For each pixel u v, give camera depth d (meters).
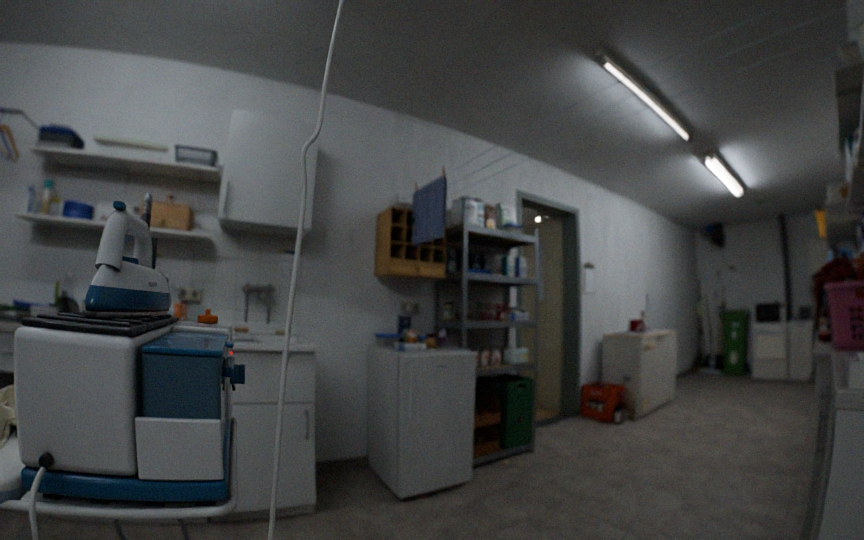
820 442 0.943
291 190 2.068
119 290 0.371
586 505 1.855
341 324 2.467
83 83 1.590
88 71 1.606
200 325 0.556
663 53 1.839
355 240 2.576
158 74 1.879
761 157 2.868
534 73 2.248
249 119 1.951
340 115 2.582
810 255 4.044
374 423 2.338
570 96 2.469
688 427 2.952
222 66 2.096
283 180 2.046
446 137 3.087
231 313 2.080
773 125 2.277
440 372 2.152
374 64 2.221
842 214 1.898
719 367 5.373
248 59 2.065
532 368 2.847
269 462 1.613
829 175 2.863
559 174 3.884
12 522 0.802
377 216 2.662
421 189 2.475
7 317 0.968
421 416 2.057
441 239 2.707
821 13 1.112
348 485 2.132
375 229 2.666
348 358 2.471
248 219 1.920
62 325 0.264
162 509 0.294
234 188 1.886
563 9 1.657
